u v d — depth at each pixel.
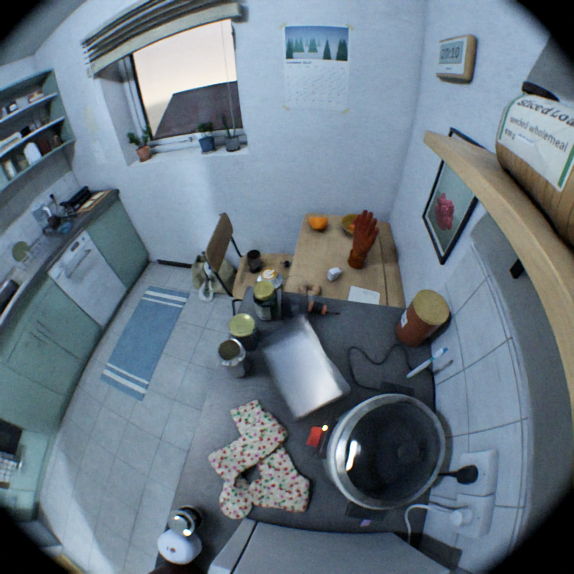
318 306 0.648
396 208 1.109
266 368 0.564
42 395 0.879
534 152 0.093
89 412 1.138
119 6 0.418
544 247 0.079
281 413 0.483
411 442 0.243
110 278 1.608
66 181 1.368
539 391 0.158
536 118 0.078
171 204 1.539
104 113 0.989
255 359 0.582
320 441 0.370
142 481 0.874
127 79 0.955
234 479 0.346
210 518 0.300
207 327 1.665
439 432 0.276
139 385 1.331
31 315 0.880
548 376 0.150
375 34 0.539
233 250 1.782
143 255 2.012
